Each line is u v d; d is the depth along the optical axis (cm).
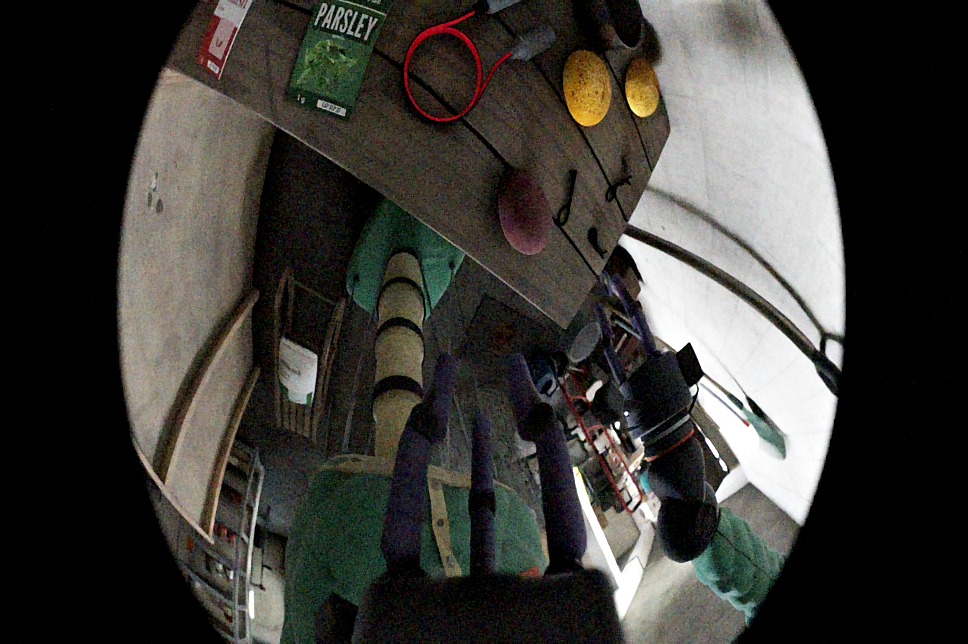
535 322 149.5
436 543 14.4
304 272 87.0
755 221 16.7
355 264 79.3
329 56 12.1
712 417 140.4
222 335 49.4
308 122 14.1
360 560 9.5
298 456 138.7
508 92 19.0
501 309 134.8
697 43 10.3
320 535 9.8
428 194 21.3
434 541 14.4
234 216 45.9
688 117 20.7
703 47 9.9
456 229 23.9
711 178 23.7
